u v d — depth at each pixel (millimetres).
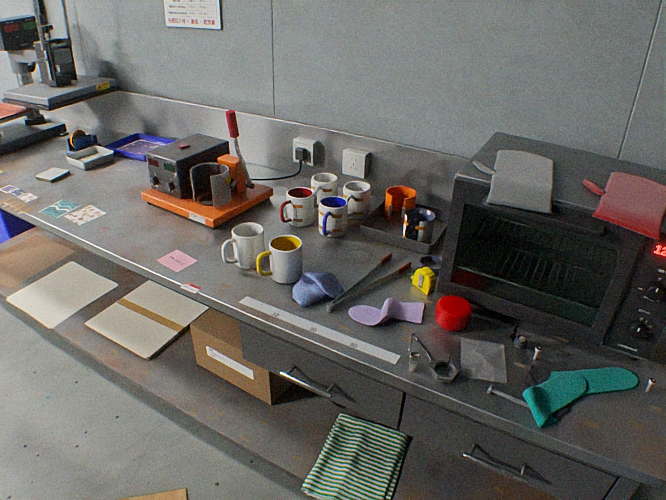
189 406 1645
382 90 1569
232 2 1693
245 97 1866
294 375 1187
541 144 1196
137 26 1980
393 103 1572
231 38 1770
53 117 2457
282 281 1214
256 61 1763
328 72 1637
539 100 1334
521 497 1369
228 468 1638
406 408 1037
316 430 1580
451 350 1029
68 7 2149
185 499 1522
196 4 1765
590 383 941
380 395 1060
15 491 1491
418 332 1077
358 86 1606
